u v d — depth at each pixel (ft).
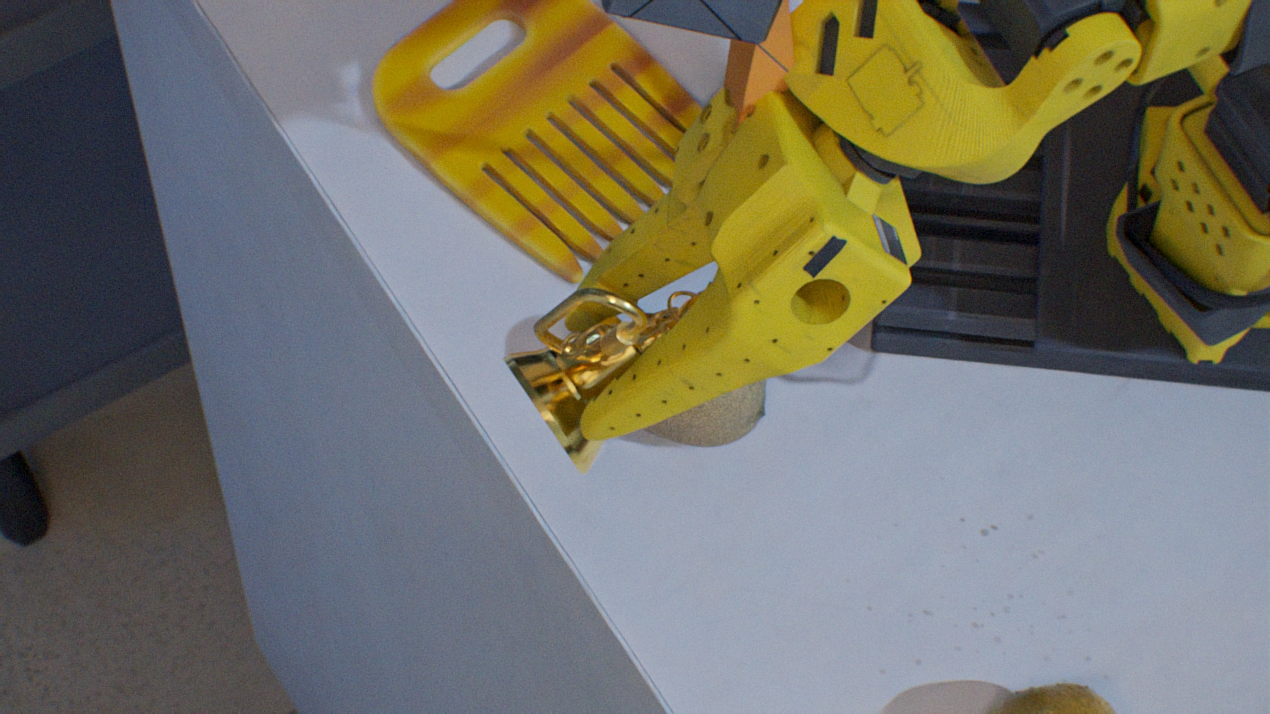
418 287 3.346
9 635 6.347
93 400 6.058
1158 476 3.246
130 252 6.215
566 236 3.359
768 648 3.146
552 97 3.443
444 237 3.376
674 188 2.576
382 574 4.605
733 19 2.420
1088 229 3.248
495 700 4.278
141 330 6.129
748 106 2.516
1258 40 2.443
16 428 5.980
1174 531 3.215
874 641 3.151
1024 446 3.261
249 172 4.046
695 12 2.411
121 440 6.567
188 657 6.328
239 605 6.385
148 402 6.611
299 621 5.627
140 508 6.490
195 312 4.997
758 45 2.469
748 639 3.151
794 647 3.147
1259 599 3.179
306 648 5.714
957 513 3.222
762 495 3.230
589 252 3.348
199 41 3.590
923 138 2.418
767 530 3.210
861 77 2.451
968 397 3.288
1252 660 3.146
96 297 6.164
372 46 3.497
